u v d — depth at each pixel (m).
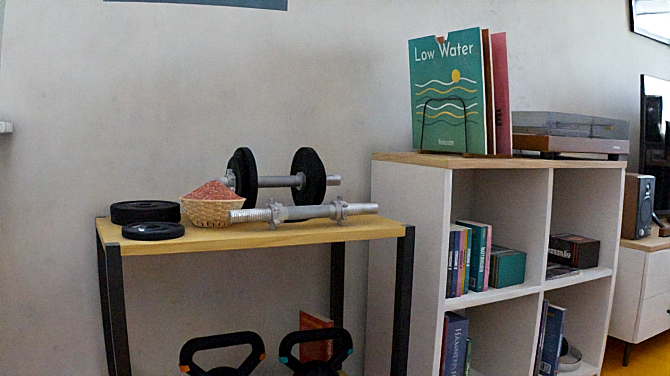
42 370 1.295
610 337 2.167
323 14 1.543
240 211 1.152
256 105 1.489
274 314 1.578
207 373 1.257
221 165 1.465
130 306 1.393
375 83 1.640
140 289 1.401
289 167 1.551
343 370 1.702
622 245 1.831
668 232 1.879
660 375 1.728
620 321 1.829
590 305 1.777
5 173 1.214
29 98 1.222
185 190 1.429
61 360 1.317
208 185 1.205
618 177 1.666
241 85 1.464
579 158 1.685
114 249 0.991
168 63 1.371
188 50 1.390
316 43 1.544
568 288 1.873
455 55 1.421
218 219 1.185
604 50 2.113
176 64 1.381
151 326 1.423
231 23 1.431
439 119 1.517
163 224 1.150
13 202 1.230
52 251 1.288
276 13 1.482
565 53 1.998
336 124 1.599
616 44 2.151
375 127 1.656
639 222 1.820
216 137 1.451
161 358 1.443
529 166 1.439
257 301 1.551
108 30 1.291
